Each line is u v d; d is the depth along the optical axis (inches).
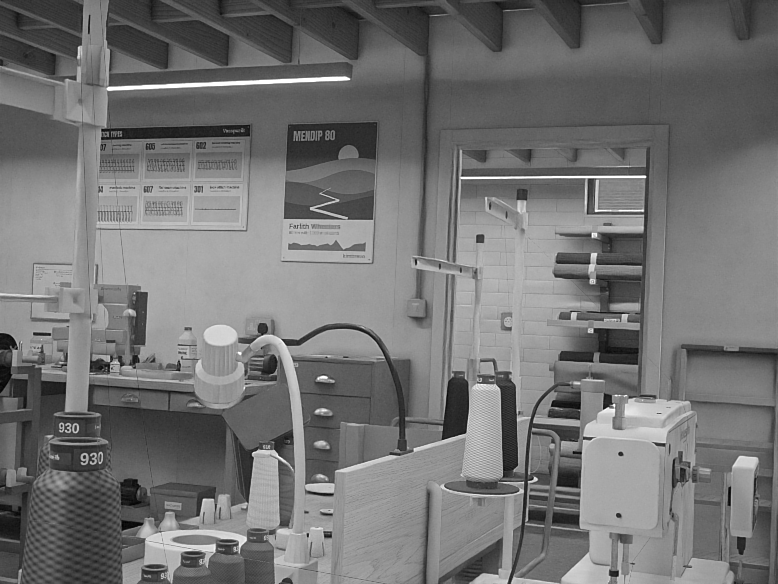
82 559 20.76
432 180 207.48
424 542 68.96
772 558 175.66
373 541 60.88
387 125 211.34
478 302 93.83
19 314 242.68
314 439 195.33
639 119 193.37
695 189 189.35
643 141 193.03
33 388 151.69
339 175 214.48
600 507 49.52
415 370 207.36
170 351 227.74
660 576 56.76
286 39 217.23
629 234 315.95
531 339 340.77
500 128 202.84
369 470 59.99
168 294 228.43
